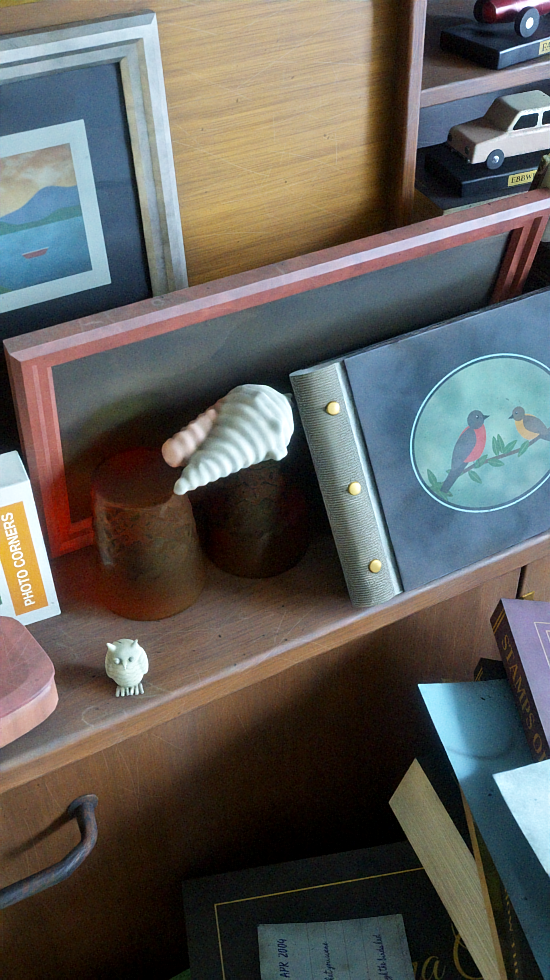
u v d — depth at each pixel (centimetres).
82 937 74.0
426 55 77.6
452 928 70.2
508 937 54.6
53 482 62.7
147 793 67.4
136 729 60.2
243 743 69.3
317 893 72.2
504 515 66.4
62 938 72.8
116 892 72.6
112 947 76.9
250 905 71.7
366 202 70.3
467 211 63.5
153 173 59.6
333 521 62.5
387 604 65.3
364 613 64.7
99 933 74.8
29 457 59.8
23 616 63.8
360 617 64.6
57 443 60.4
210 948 69.7
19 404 56.1
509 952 54.1
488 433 65.3
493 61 74.7
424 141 98.5
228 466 59.3
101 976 78.6
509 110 81.3
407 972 66.9
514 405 65.9
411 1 61.3
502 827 57.7
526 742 62.5
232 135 62.5
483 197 81.9
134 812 67.9
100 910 73.0
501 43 75.1
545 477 67.5
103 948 76.3
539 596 76.8
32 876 60.7
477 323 64.2
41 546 61.0
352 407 61.7
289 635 63.3
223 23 58.2
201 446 59.4
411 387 62.8
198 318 57.8
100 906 72.7
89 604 65.6
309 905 71.6
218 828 74.2
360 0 61.4
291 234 68.8
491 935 55.9
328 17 61.0
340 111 65.1
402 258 62.5
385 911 71.1
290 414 60.2
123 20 54.3
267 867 73.6
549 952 52.9
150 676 61.1
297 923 70.5
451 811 61.0
